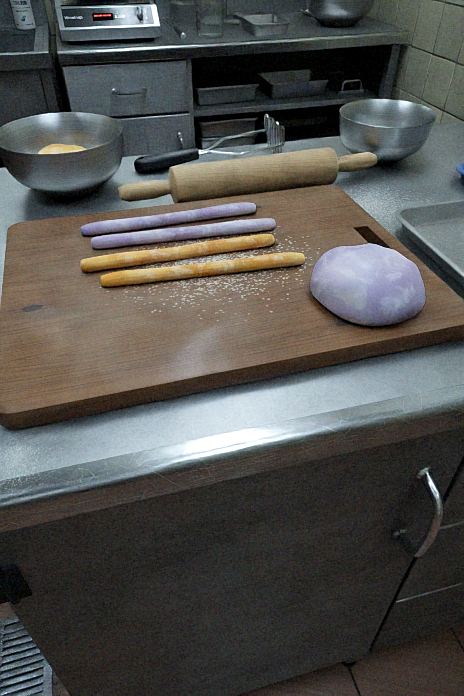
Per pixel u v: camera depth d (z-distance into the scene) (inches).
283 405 17.83
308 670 35.79
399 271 19.35
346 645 34.36
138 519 18.16
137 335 19.45
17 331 19.65
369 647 36.09
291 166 30.03
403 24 79.97
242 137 87.89
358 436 17.54
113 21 69.82
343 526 22.80
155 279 21.99
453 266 22.95
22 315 20.43
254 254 24.06
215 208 26.49
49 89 71.18
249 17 80.25
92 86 71.61
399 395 18.19
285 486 19.32
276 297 21.36
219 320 20.16
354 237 25.27
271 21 81.27
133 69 71.57
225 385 18.39
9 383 17.48
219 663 30.11
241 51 73.24
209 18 79.70
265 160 29.79
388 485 21.40
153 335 19.45
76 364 18.20
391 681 40.70
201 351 18.73
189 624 25.33
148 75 72.52
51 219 26.81
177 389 17.84
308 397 18.12
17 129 31.55
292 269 23.03
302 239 25.15
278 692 40.11
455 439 20.33
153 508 17.96
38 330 19.69
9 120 72.12
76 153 27.49
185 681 30.55
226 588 23.79
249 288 21.88
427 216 27.86
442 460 21.19
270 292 21.64
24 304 21.00
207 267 22.25
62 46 69.98
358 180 32.76
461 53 69.06
